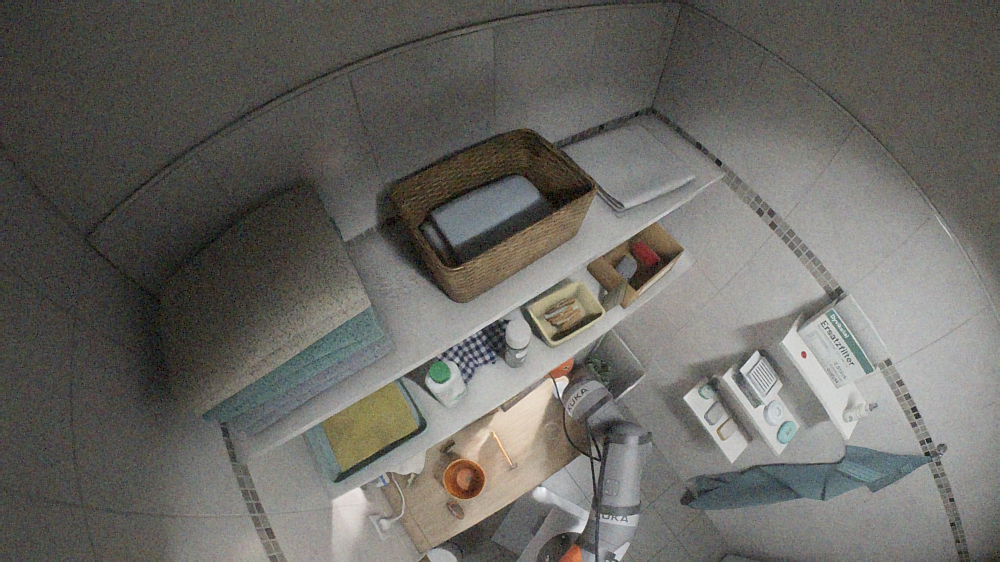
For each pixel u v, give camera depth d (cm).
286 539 48.3
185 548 25.7
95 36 16.1
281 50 36.0
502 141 67.6
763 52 54.8
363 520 85.3
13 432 9.3
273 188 50.7
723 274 101.7
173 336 37.5
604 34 63.1
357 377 58.1
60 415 17.0
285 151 47.3
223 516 37.2
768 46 53.3
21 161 15.5
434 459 122.8
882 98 35.7
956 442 31.8
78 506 13.8
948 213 30.4
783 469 98.5
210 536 31.6
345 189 60.4
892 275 48.0
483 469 121.1
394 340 61.5
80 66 16.8
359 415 86.5
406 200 64.3
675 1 64.0
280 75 38.6
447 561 150.2
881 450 58.1
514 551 173.7
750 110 66.6
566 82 69.7
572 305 101.6
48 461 12.6
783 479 96.1
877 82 35.0
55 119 17.6
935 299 37.7
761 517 125.5
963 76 16.0
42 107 14.9
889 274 48.8
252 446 51.0
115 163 29.0
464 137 67.4
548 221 57.1
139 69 23.9
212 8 25.4
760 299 91.3
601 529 74.9
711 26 61.9
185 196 40.4
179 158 36.0
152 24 21.2
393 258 69.8
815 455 85.9
